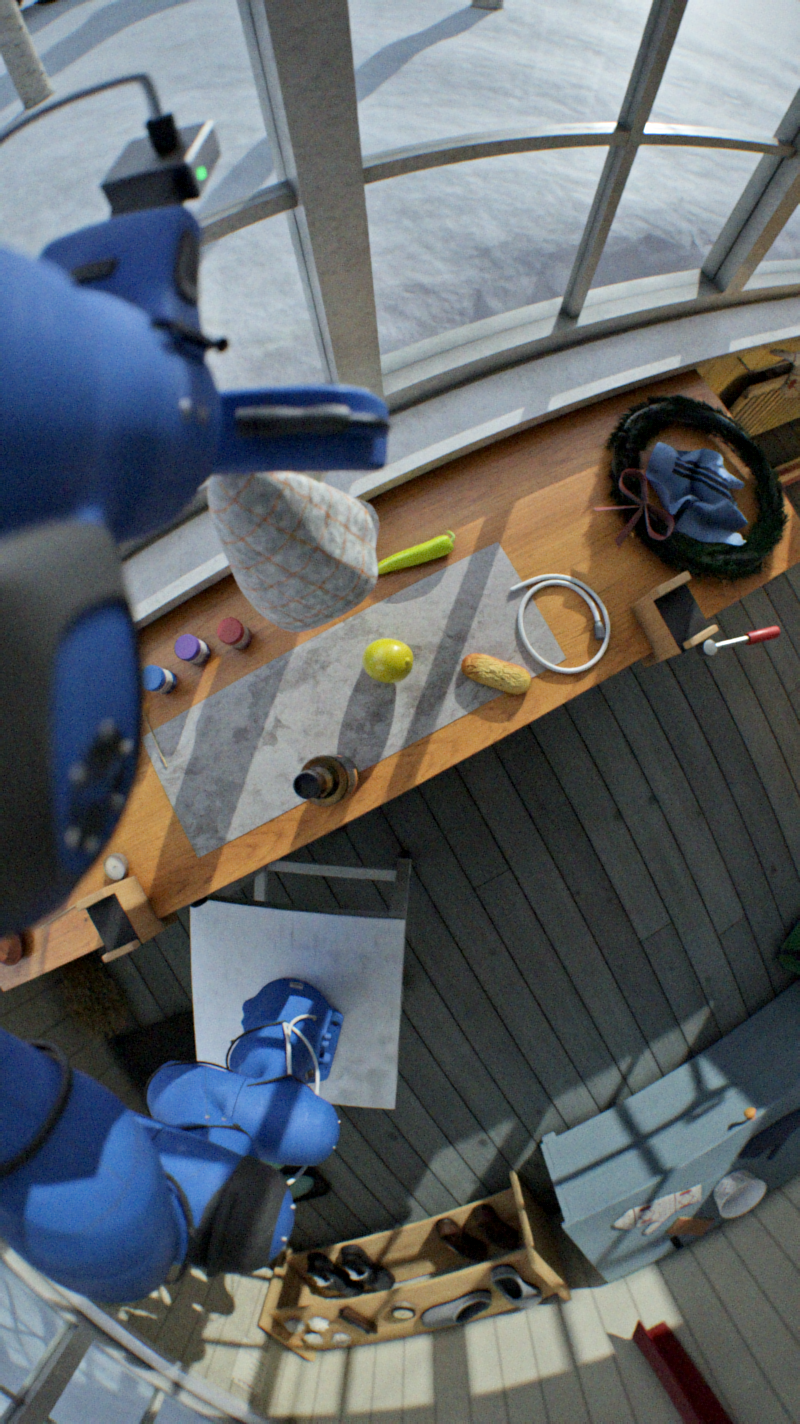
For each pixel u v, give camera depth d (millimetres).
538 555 786
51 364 76
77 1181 142
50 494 94
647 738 1566
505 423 750
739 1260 827
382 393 697
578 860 1537
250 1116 527
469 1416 594
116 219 124
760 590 1607
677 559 750
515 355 740
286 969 905
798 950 1364
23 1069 171
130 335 114
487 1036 1491
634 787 1554
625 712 1573
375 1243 1318
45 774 93
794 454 1656
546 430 804
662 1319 752
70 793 107
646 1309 817
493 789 1554
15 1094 156
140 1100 1422
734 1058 1317
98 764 121
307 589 444
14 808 90
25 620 85
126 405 115
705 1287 795
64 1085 173
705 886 1528
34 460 83
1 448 72
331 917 914
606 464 800
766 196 493
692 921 1519
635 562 786
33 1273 586
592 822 1546
